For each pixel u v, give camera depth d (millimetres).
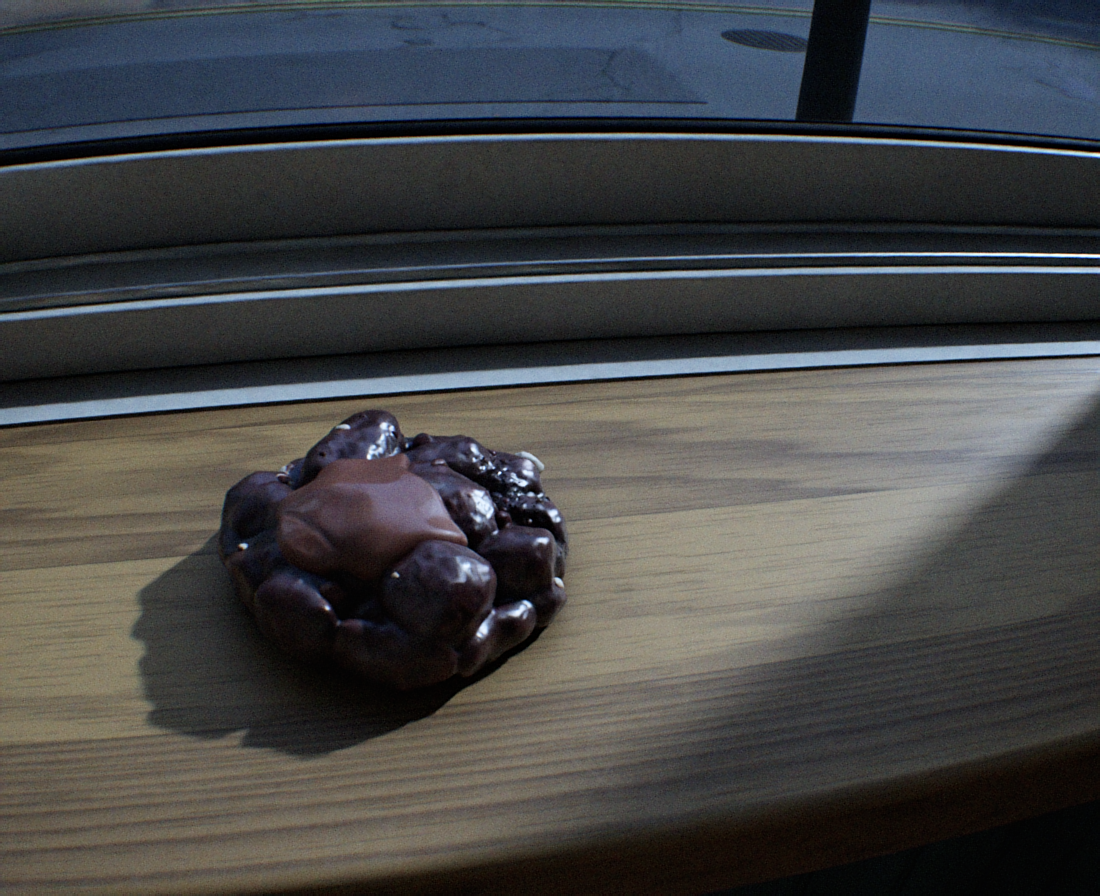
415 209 402
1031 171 453
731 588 283
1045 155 450
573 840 212
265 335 367
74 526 286
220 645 252
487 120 402
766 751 235
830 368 398
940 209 456
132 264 379
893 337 421
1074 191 465
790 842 227
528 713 241
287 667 248
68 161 358
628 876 220
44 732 223
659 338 405
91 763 217
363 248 399
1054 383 398
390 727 234
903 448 349
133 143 365
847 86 3123
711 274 396
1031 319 444
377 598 244
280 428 336
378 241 401
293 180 382
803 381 383
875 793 227
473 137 392
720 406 364
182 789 214
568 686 249
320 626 234
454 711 240
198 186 374
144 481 307
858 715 245
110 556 277
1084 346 430
